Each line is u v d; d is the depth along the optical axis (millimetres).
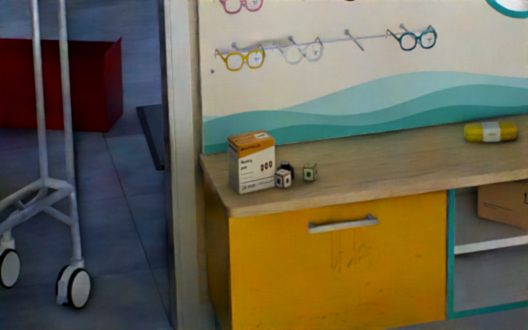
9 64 6300
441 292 4422
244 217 4228
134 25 7623
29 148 6152
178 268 4604
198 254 4621
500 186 4503
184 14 4422
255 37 4462
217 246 4414
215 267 4476
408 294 4399
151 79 6865
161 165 5914
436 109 4646
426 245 4375
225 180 4335
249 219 4232
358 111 4590
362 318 4384
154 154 6031
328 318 4359
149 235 5351
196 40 4461
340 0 4494
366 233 4323
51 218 5514
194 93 4498
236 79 4479
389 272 4369
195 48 4466
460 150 4473
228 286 4290
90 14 7828
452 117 4664
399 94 4607
